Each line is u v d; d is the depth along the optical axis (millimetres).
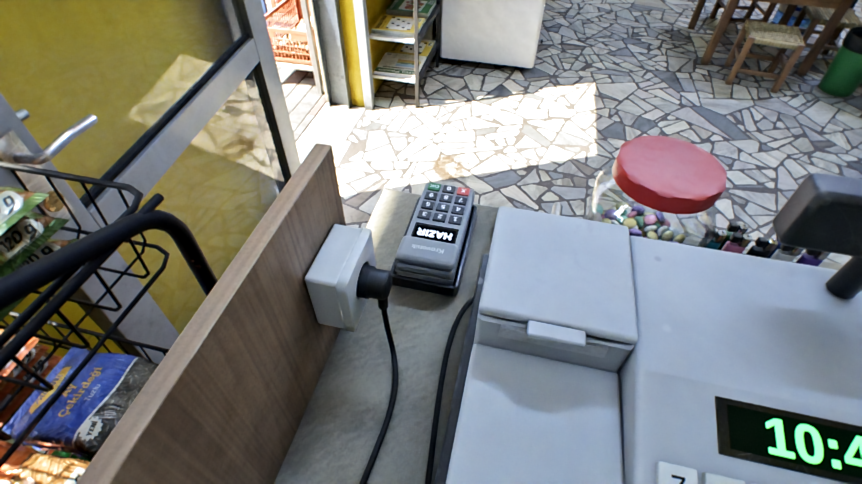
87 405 543
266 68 1392
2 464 289
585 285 382
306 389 501
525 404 360
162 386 278
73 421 529
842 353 352
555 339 348
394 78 2541
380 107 2648
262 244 359
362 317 596
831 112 2662
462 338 576
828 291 390
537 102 2703
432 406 516
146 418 264
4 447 472
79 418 532
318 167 430
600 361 376
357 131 2475
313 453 480
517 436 344
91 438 518
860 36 2704
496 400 362
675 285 394
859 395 330
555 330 353
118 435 257
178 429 291
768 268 407
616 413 356
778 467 307
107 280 853
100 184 372
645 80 2902
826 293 389
